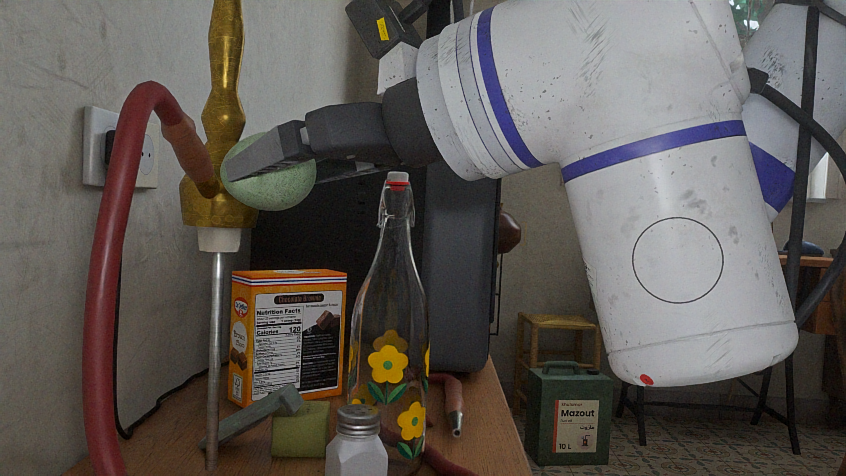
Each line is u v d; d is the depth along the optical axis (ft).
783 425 10.303
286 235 4.075
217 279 2.039
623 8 1.155
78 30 2.380
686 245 1.136
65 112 2.324
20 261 2.114
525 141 1.301
